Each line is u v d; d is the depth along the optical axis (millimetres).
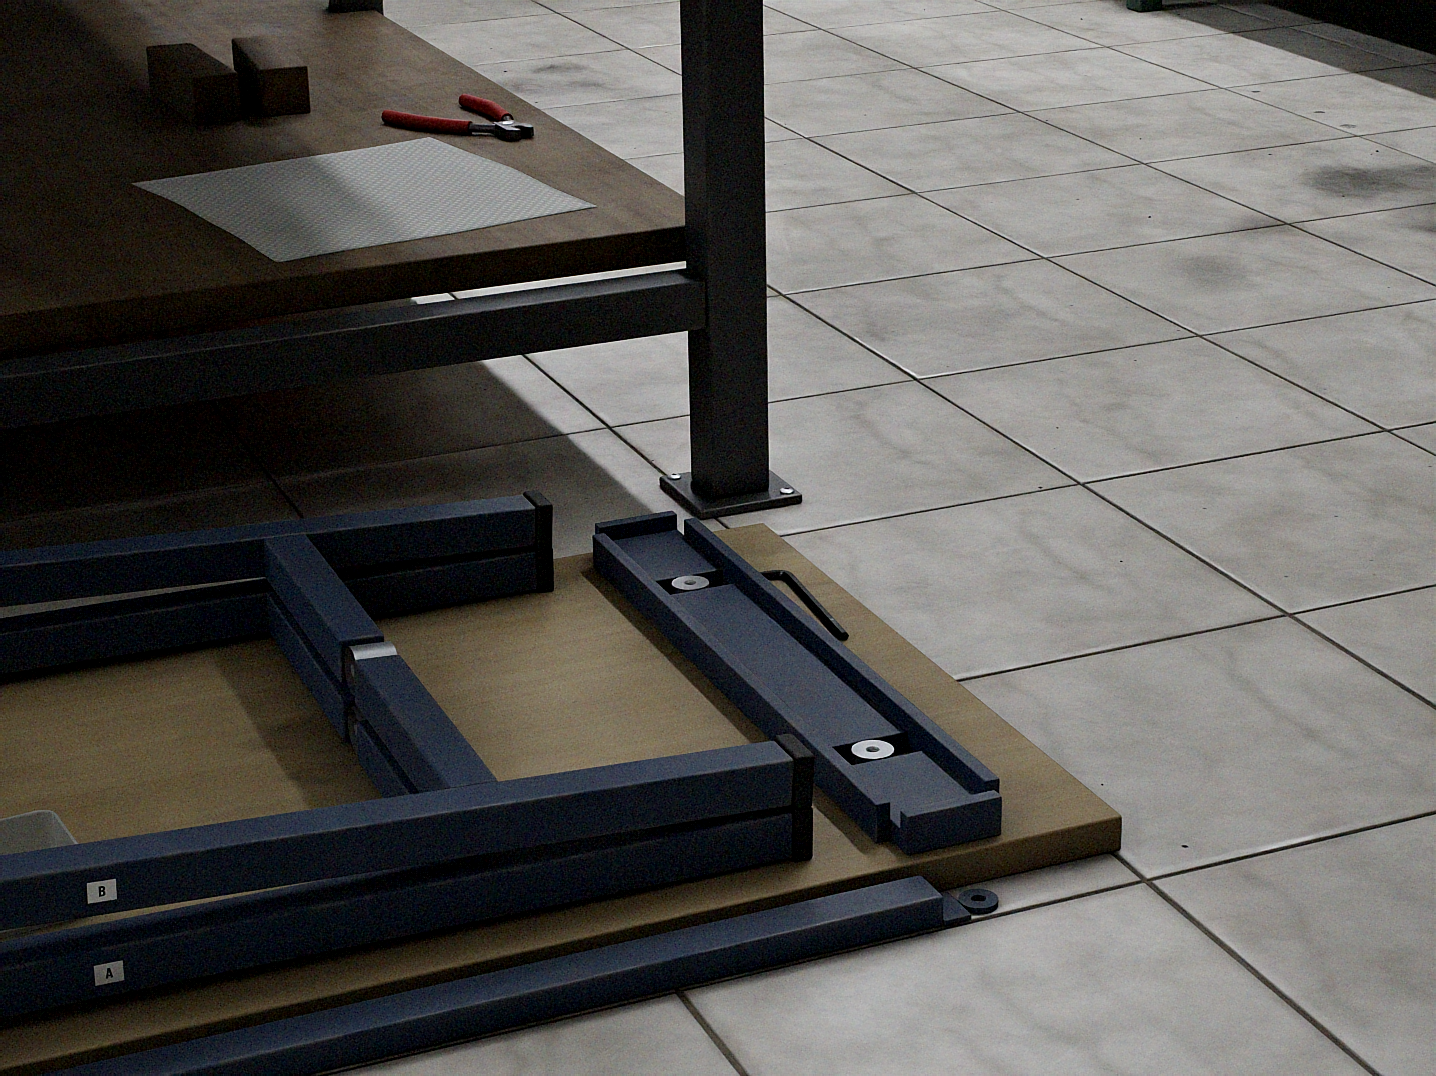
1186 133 3385
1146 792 1748
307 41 2907
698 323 2171
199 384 2027
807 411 2445
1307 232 2964
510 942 1541
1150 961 1555
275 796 1713
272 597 1917
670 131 3445
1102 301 2738
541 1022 1509
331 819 1506
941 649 1960
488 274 2147
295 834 1488
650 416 2440
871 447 2355
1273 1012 1503
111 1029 1463
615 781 1562
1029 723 1845
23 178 2381
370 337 2067
